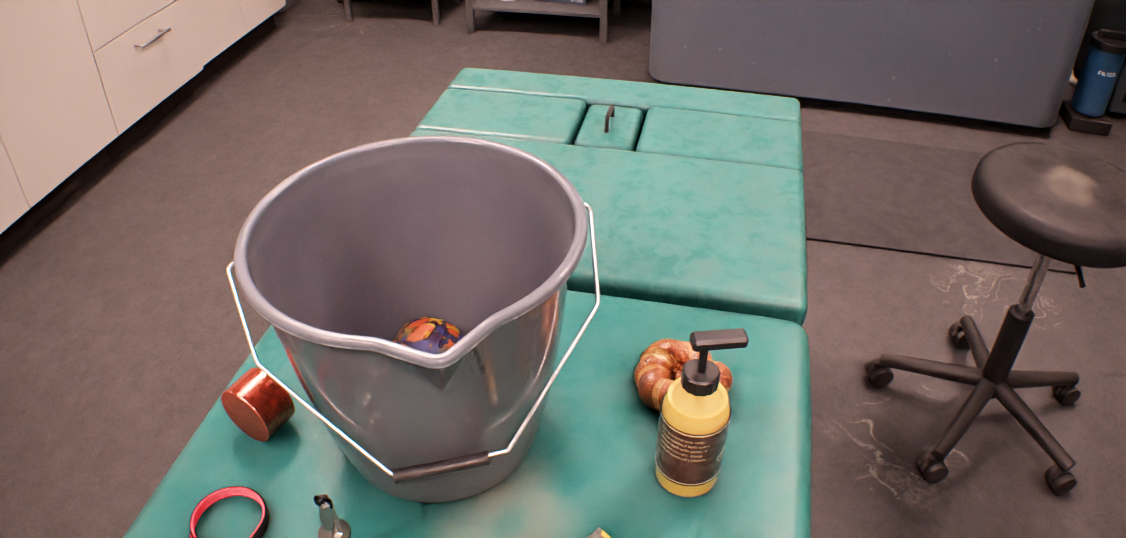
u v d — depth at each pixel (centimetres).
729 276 107.4
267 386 83.2
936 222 213.0
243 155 247.8
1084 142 252.1
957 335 173.1
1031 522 137.0
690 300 105.8
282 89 285.8
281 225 75.2
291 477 81.6
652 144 135.7
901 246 204.4
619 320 101.1
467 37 320.1
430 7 349.6
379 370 61.6
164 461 151.4
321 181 78.9
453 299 91.1
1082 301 186.6
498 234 85.3
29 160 204.8
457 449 70.5
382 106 272.2
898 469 148.6
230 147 252.2
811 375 169.4
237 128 262.6
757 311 104.4
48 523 138.3
